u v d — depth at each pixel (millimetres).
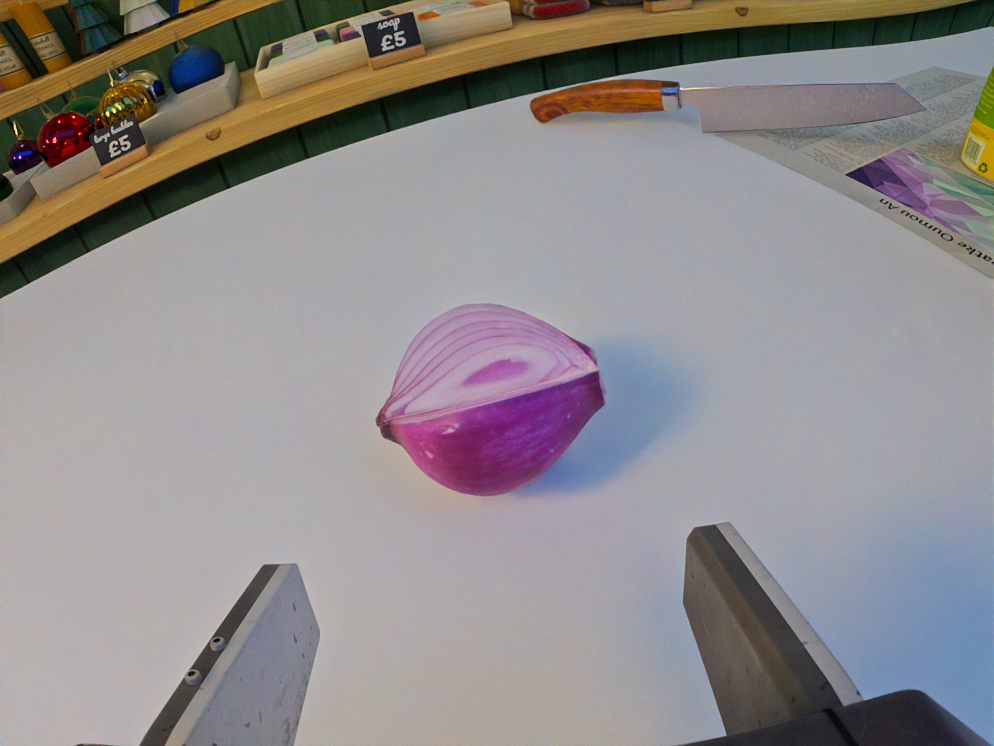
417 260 357
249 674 84
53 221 532
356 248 381
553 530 215
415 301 328
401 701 177
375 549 220
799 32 706
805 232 320
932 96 466
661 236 336
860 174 362
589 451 237
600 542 208
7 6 722
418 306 324
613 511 216
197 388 308
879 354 245
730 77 529
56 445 296
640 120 465
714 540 103
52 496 267
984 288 264
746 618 80
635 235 340
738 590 86
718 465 222
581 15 647
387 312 325
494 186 412
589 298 305
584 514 217
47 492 269
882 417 221
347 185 459
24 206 569
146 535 240
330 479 248
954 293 265
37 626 209
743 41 697
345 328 321
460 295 325
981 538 173
